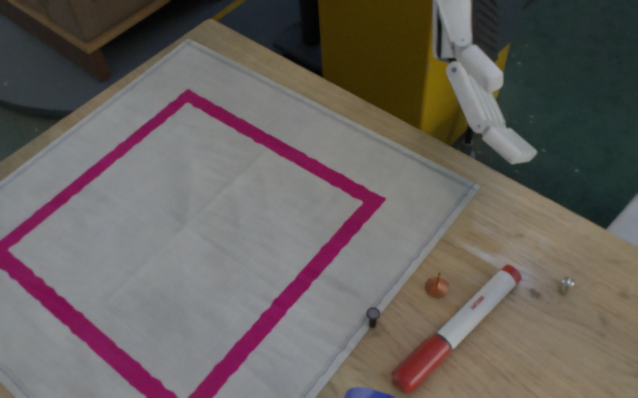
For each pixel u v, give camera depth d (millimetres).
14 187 606
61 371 486
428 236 538
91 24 1685
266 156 607
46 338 504
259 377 472
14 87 1806
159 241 555
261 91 665
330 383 466
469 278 511
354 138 614
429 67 1282
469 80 448
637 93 1725
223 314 506
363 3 1283
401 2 1209
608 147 1615
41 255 554
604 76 1774
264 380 470
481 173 577
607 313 484
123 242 557
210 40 725
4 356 497
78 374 483
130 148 627
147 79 689
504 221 543
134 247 553
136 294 523
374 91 1448
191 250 546
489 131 442
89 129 648
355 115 634
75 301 523
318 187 579
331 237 544
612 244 521
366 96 1482
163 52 717
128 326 505
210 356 485
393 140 610
